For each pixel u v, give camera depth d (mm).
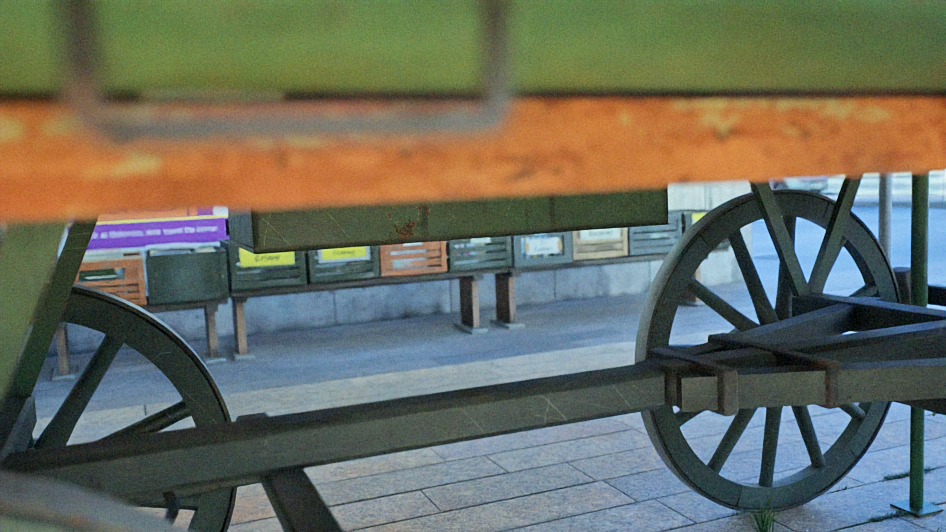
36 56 343
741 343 1685
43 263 663
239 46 341
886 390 1488
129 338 1786
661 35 361
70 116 222
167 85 454
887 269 2585
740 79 556
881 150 689
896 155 695
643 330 2292
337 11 281
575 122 581
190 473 1206
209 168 494
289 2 264
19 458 1153
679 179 617
